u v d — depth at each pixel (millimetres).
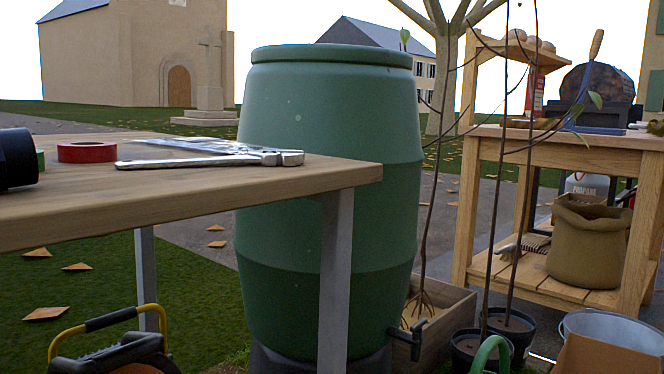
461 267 1882
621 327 1383
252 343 1174
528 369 1499
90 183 383
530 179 2362
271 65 929
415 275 1838
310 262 924
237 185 404
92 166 473
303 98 887
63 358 575
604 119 2224
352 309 962
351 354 1001
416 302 1750
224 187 394
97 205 314
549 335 1775
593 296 1618
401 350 1373
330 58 882
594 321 1413
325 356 609
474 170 1796
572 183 3073
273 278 961
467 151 1806
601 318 1409
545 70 2283
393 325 1063
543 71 2290
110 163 497
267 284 976
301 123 889
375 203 923
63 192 345
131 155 569
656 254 2022
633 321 1363
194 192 371
